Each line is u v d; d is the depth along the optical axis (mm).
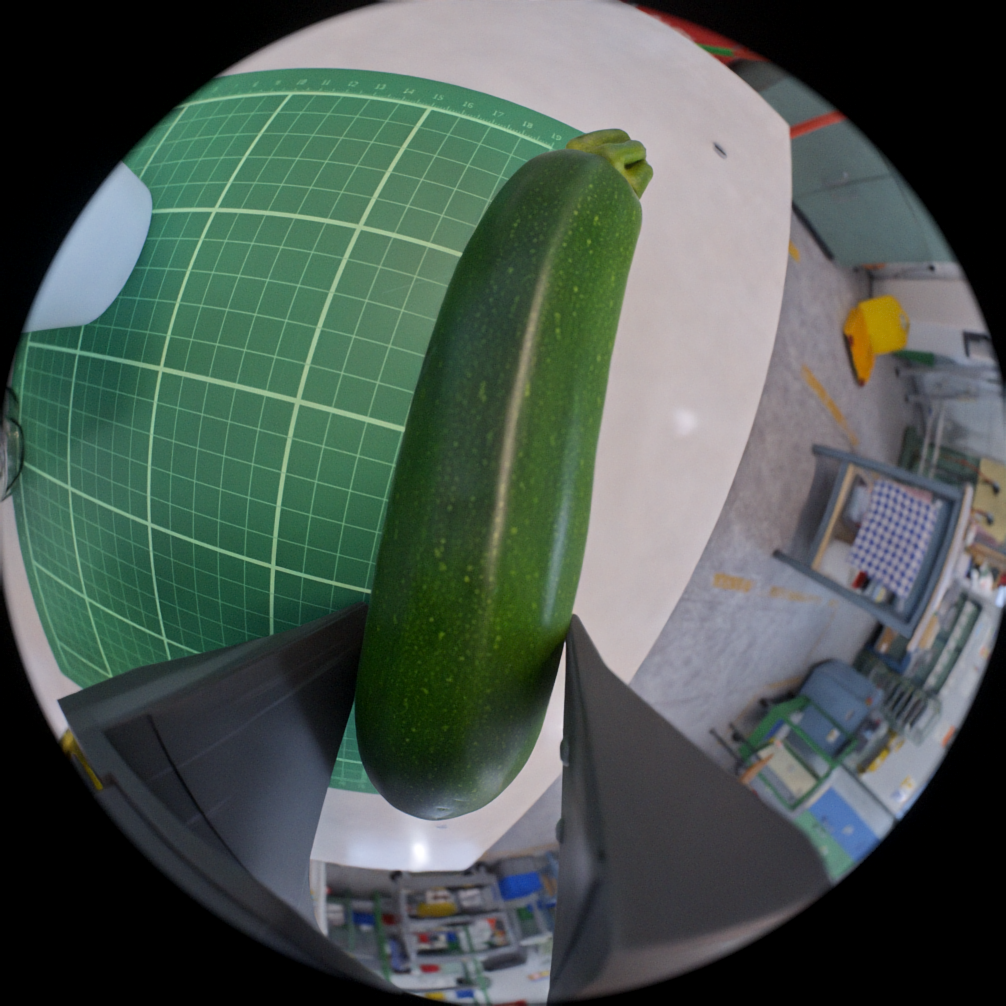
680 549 129
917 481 661
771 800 1699
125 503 70
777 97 325
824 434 1174
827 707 1669
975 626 1215
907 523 649
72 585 66
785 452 1116
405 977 1357
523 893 1647
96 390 57
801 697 1818
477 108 62
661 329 100
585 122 71
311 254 69
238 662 50
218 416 75
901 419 1493
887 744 1822
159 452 71
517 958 2048
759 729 1681
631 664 143
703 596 1201
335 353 79
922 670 1896
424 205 72
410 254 76
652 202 86
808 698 1805
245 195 56
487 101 62
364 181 65
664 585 132
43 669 61
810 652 1876
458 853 186
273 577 91
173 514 77
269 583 91
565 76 62
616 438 108
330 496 90
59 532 60
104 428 61
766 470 1107
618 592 127
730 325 106
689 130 77
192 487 77
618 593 127
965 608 1452
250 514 85
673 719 1475
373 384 84
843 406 1177
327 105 51
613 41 54
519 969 1832
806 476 1202
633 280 93
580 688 50
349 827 146
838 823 998
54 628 63
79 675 72
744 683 1604
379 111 56
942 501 560
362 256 73
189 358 67
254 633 94
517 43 52
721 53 139
